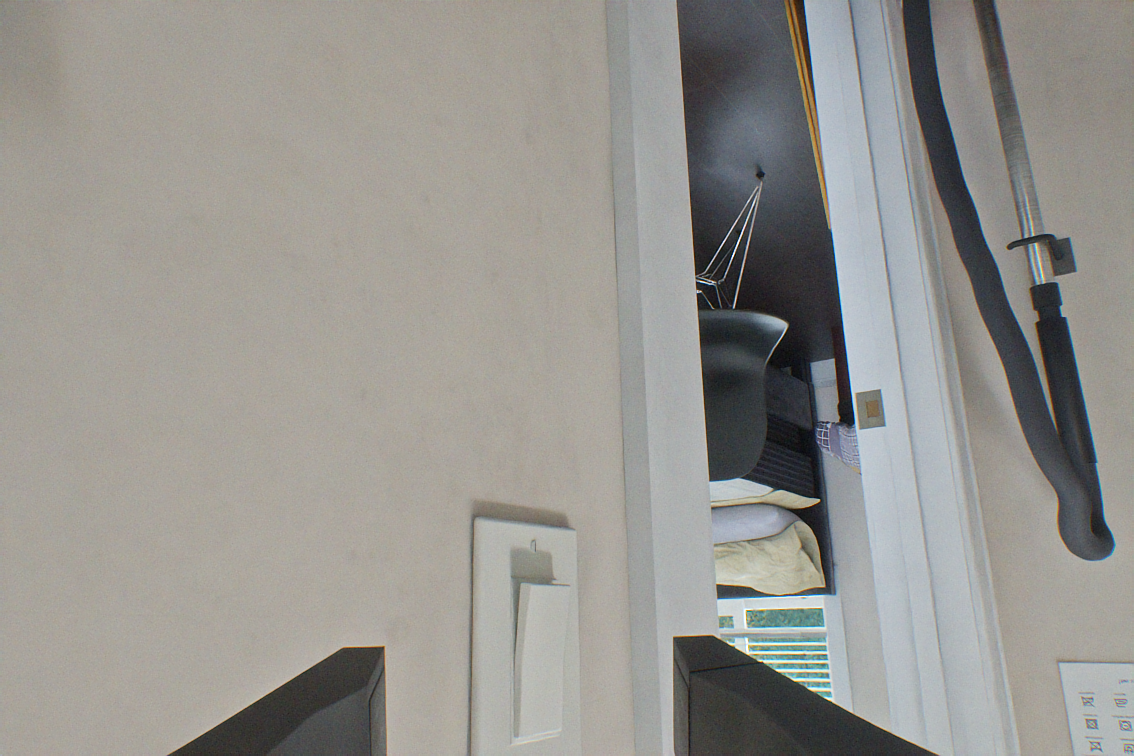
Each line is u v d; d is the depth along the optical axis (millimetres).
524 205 433
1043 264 1267
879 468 1279
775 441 3780
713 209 2644
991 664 1142
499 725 339
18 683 209
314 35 332
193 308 267
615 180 518
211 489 261
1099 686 1174
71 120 246
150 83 269
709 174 2434
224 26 297
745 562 3756
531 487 394
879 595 1242
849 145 1417
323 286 313
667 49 595
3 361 219
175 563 247
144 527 241
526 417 401
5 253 224
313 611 283
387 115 359
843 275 1382
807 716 141
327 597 289
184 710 241
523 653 351
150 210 261
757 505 3668
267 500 276
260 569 269
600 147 513
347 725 152
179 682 241
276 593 273
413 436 337
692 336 541
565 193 469
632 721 427
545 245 442
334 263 319
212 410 266
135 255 254
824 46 1501
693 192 2535
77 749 217
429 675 320
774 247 2928
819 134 1543
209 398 266
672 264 535
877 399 1303
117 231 251
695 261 3028
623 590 443
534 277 428
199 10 290
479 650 339
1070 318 1302
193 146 278
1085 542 1096
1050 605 1231
